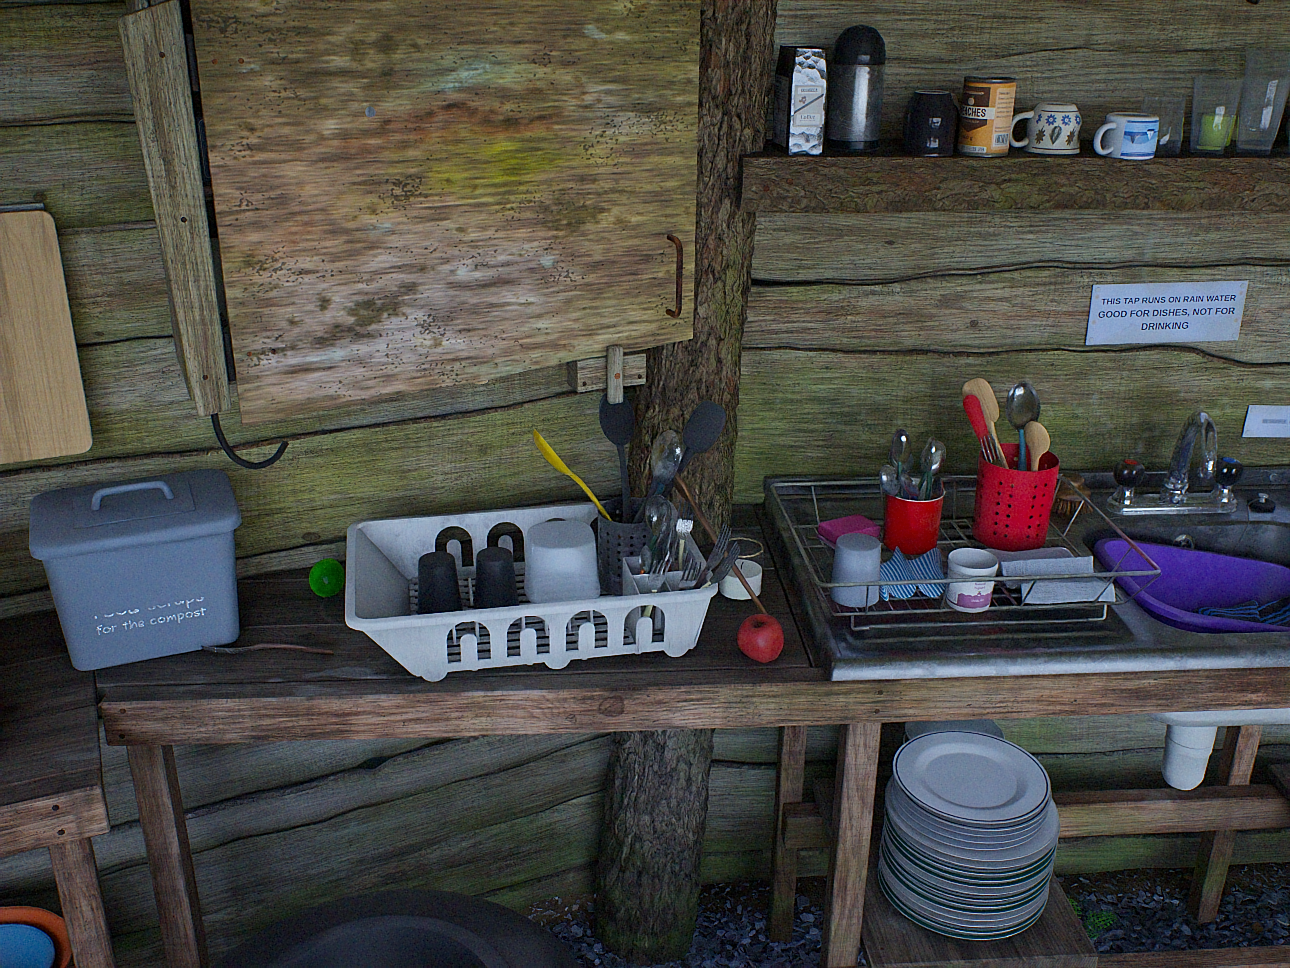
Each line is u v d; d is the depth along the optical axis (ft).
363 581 5.783
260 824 7.113
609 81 5.474
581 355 5.905
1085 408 7.382
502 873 7.970
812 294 7.008
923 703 5.679
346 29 4.957
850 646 5.745
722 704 5.609
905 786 6.348
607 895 7.963
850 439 7.353
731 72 5.954
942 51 6.536
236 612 5.840
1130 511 7.127
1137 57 6.616
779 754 7.687
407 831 7.548
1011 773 6.499
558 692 5.530
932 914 6.357
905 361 7.199
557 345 5.836
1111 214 6.924
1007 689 5.680
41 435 5.668
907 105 6.110
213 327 5.125
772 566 6.678
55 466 5.980
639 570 6.000
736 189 6.167
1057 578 5.779
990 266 7.018
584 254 5.724
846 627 5.941
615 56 5.443
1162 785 8.522
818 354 7.152
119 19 4.586
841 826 6.108
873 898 6.697
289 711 5.476
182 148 4.830
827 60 6.588
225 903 7.213
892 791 6.573
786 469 7.402
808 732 8.150
